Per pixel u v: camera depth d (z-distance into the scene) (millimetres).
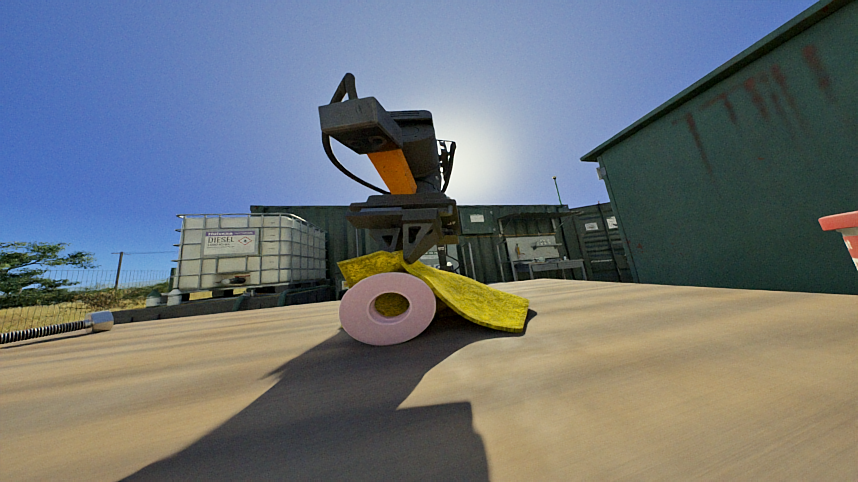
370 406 82
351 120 135
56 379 136
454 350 130
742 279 446
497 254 4152
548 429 64
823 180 351
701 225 500
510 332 156
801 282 379
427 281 179
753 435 56
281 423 76
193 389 107
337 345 158
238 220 2162
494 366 106
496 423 68
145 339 231
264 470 58
